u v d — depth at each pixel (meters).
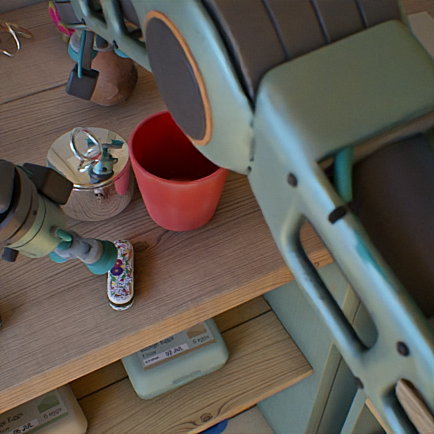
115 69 0.842
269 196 0.287
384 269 0.237
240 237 0.770
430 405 0.236
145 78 0.932
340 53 0.269
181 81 0.290
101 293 0.720
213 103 0.280
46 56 0.955
